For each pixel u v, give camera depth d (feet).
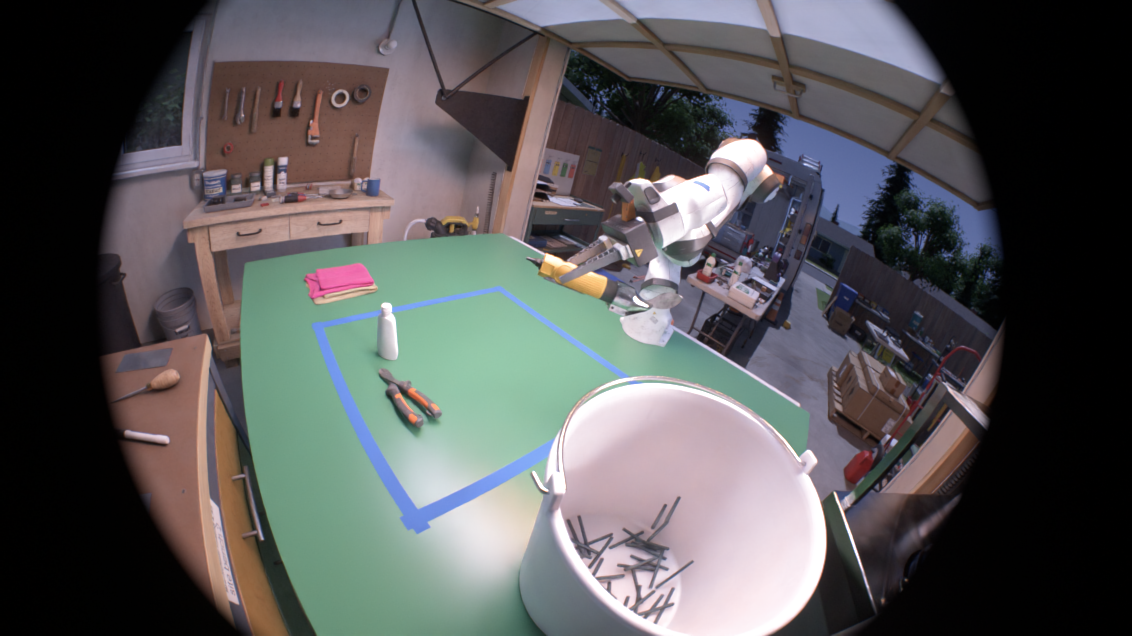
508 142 6.274
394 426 1.781
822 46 2.096
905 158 3.090
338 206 4.621
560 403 2.374
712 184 1.753
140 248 2.749
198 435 0.860
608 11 3.611
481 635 0.838
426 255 4.195
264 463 1.165
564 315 3.619
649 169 13.868
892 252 39.012
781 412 2.763
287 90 3.930
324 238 6.150
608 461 1.361
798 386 8.684
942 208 28.123
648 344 3.471
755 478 1.073
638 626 0.417
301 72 3.931
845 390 7.629
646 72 6.277
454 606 0.938
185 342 1.223
